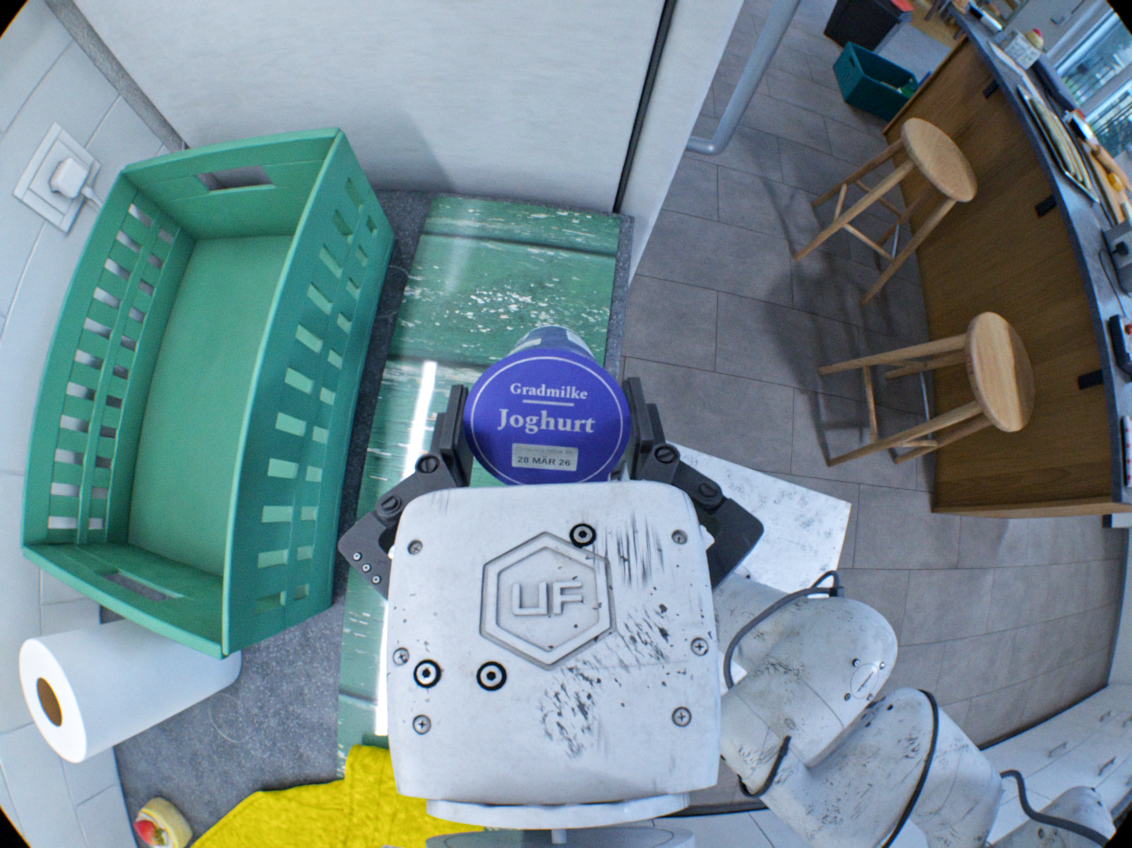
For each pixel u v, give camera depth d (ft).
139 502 1.227
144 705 0.702
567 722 0.318
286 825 1.066
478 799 0.277
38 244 0.747
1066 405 2.703
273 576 0.932
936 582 4.364
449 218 1.517
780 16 0.793
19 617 0.716
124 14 0.550
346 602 1.264
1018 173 3.081
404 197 1.537
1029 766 2.768
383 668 1.234
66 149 0.711
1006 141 3.147
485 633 0.374
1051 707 4.032
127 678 0.681
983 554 4.464
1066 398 2.707
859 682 0.843
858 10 5.193
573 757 0.299
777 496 1.961
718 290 4.827
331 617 1.260
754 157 5.265
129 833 0.891
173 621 0.740
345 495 1.335
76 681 0.521
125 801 0.964
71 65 0.572
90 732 0.493
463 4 0.810
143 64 0.773
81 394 1.082
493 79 1.068
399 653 0.363
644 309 4.723
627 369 4.590
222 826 1.021
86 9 0.449
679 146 1.257
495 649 0.361
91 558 0.875
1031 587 4.415
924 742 0.718
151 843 0.786
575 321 1.469
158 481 1.249
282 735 1.160
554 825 0.238
